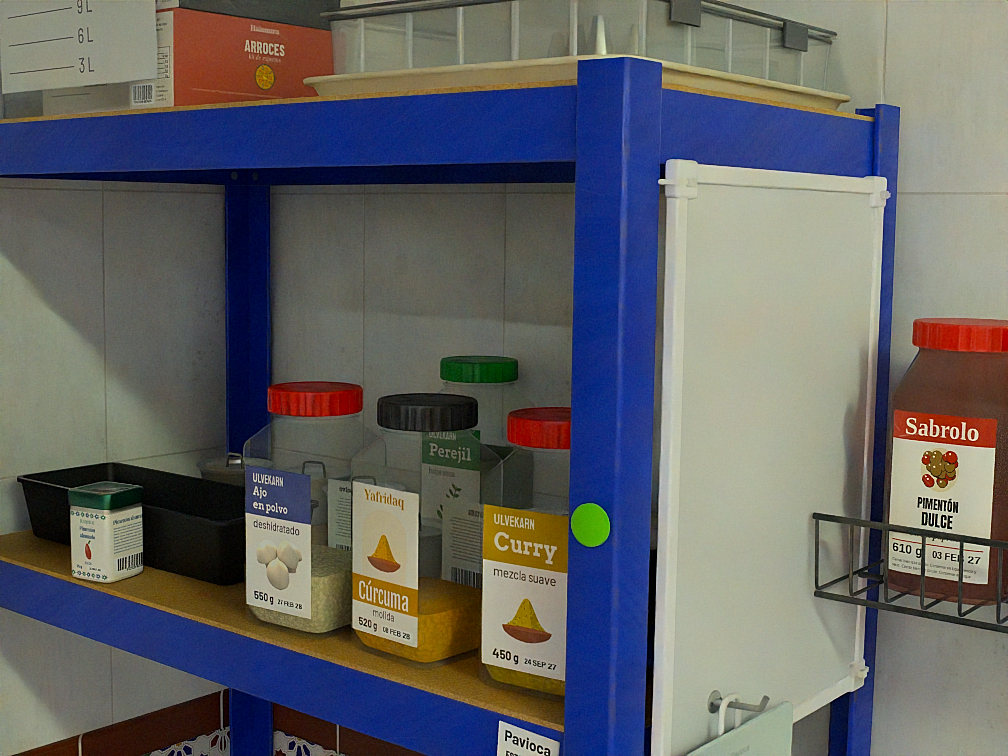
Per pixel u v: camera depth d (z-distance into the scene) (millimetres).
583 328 849
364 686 1005
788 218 966
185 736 1632
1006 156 1079
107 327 1516
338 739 1604
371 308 1531
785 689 1022
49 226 1449
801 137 1002
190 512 1391
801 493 1015
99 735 1537
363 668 1007
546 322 1379
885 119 1096
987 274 1096
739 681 965
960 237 1108
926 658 1152
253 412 1644
